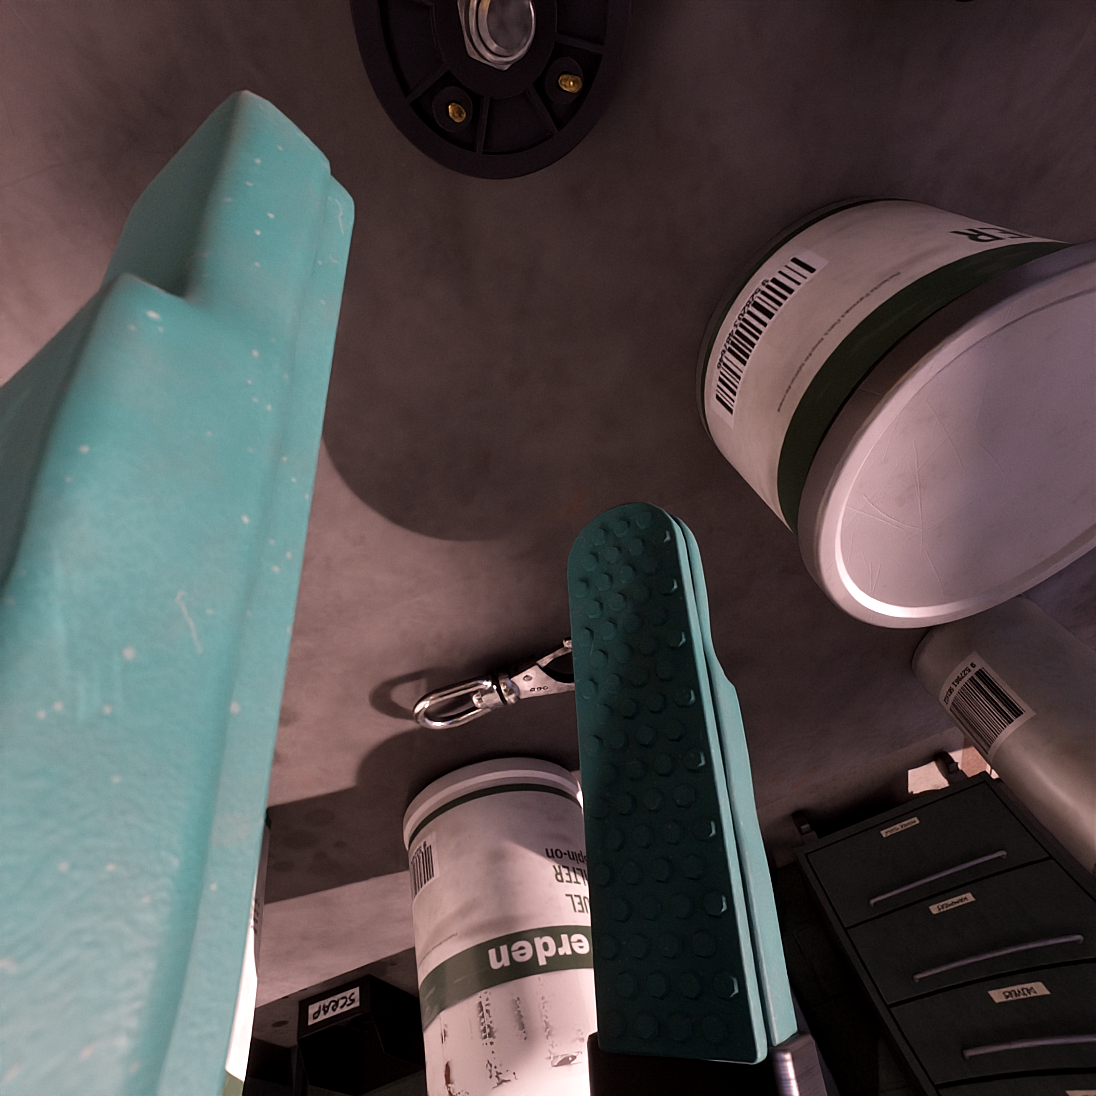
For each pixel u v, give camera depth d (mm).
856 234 172
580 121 147
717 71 164
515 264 183
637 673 96
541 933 259
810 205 189
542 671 273
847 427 144
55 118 147
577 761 342
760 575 282
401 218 170
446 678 282
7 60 142
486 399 206
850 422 143
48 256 160
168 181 52
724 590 283
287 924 387
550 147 149
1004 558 180
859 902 2007
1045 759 274
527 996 242
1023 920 1849
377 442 208
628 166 173
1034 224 208
